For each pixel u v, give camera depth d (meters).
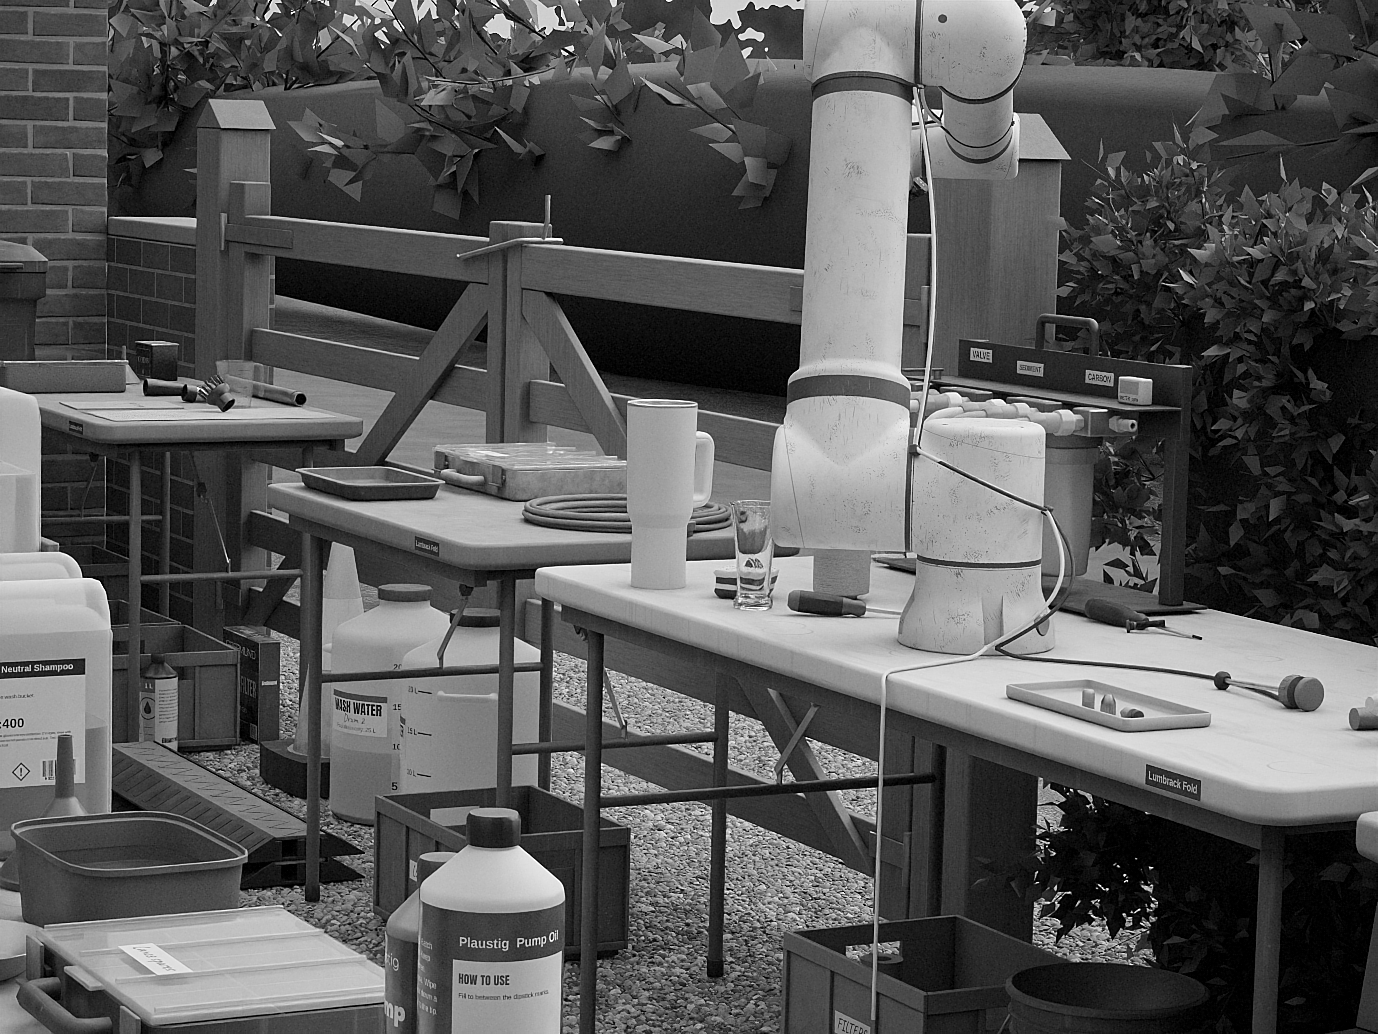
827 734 5.985
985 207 5.408
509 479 5.941
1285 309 4.884
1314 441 4.895
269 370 8.866
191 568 8.835
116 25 25.435
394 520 5.618
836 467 4.347
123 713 7.496
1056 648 4.408
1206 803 3.580
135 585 7.339
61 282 9.340
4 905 2.848
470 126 19.061
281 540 8.357
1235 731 3.827
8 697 2.994
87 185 9.341
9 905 2.848
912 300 5.633
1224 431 4.962
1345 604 4.858
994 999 4.778
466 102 18.977
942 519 4.340
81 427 7.295
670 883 6.390
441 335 7.395
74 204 9.331
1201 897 5.188
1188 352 5.282
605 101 17.959
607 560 5.430
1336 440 4.897
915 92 4.492
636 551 4.881
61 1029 2.373
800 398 4.396
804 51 4.506
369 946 5.863
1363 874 4.732
